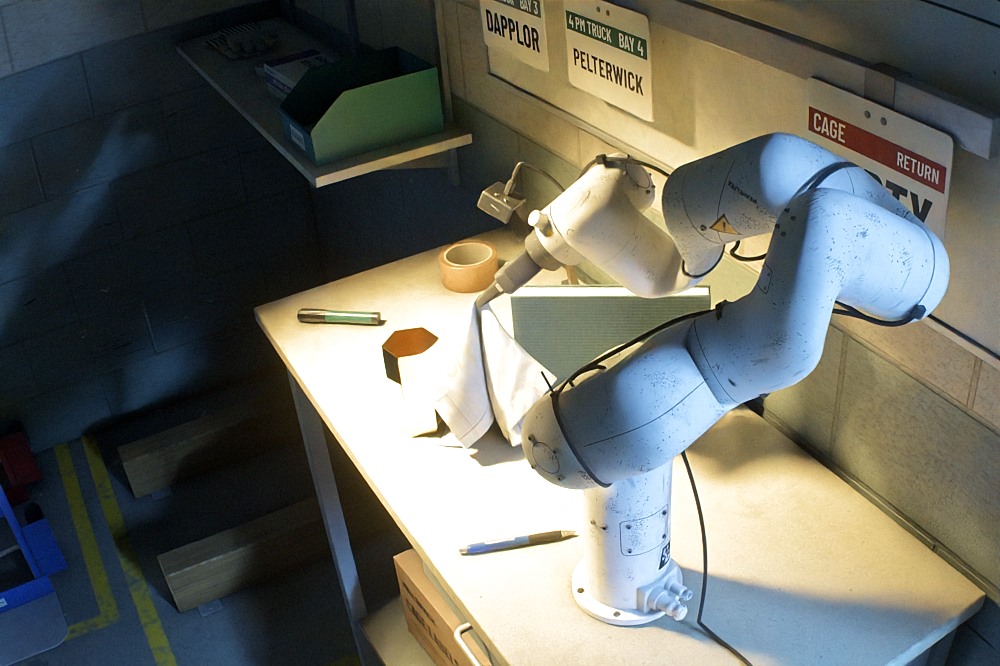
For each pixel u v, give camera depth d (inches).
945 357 42.47
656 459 34.41
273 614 98.57
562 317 54.62
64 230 113.02
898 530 47.39
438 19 76.55
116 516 112.10
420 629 80.19
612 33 52.30
